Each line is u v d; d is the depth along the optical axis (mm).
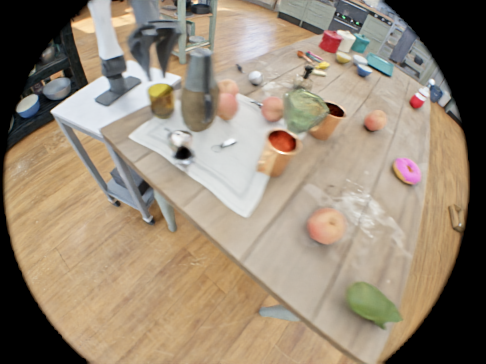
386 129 789
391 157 690
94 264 1042
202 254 1175
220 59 2532
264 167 530
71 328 840
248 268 409
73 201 1216
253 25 3547
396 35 2003
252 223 466
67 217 1153
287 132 513
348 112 805
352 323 372
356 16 3191
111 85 694
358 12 3122
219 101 550
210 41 2432
